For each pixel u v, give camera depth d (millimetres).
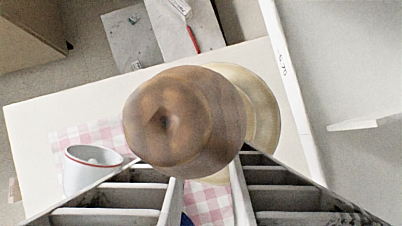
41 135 462
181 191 92
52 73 1390
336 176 214
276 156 455
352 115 218
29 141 461
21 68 1263
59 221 64
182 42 884
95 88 467
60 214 63
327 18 225
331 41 223
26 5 1022
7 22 901
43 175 456
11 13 910
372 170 214
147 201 76
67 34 1406
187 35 885
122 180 84
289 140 457
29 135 462
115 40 1144
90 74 1388
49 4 1227
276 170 85
